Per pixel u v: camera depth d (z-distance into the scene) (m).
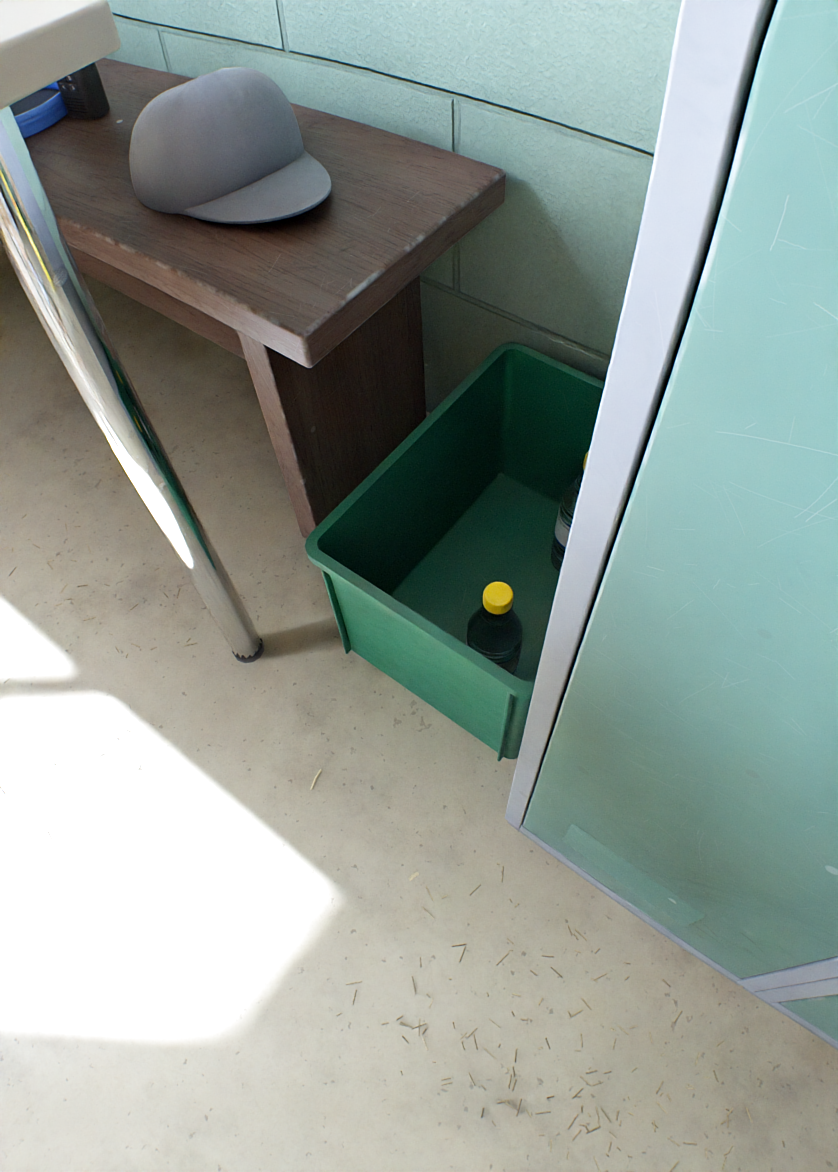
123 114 0.883
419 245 0.701
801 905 0.472
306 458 0.908
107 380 0.552
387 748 0.895
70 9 0.344
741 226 0.189
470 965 0.766
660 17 0.565
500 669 0.683
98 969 0.774
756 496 0.253
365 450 1.016
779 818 0.407
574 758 0.538
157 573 1.048
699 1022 0.722
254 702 0.935
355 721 0.915
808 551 0.256
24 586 1.046
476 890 0.805
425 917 0.793
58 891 0.820
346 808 0.859
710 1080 0.690
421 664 0.821
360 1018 0.743
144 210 0.748
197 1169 0.667
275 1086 0.709
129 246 0.715
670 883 0.604
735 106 0.167
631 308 0.231
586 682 0.437
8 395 1.262
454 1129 0.682
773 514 0.254
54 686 0.959
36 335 1.345
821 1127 0.663
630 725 0.441
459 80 0.732
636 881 0.648
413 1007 0.747
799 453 0.230
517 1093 0.698
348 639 0.929
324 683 0.944
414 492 0.906
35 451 1.186
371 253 0.687
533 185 0.775
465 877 0.813
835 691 0.300
